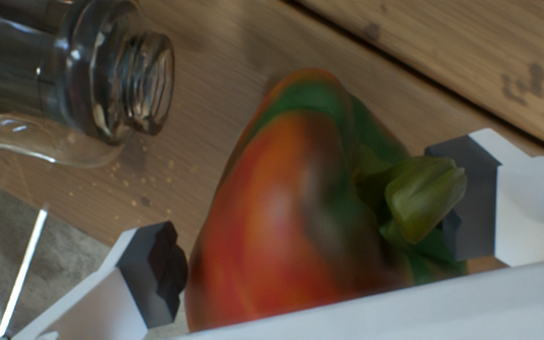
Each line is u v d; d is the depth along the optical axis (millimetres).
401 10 104
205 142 141
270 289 66
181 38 124
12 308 1739
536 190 59
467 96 111
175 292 90
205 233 93
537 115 108
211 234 87
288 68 120
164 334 1528
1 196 1370
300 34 114
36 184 177
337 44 113
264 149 73
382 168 98
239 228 73
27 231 1432
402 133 121
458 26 102
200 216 160
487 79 107
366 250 64
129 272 82
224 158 143
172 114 139
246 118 132
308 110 77
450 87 111
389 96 116
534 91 105
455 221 71
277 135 72
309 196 64
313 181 65
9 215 1412
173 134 143
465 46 104
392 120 119
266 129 78
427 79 121
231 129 136
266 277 67
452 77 109
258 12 114
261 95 127
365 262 62
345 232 64
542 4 96
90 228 182
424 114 116
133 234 92
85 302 74
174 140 145
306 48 116
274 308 67
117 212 172
